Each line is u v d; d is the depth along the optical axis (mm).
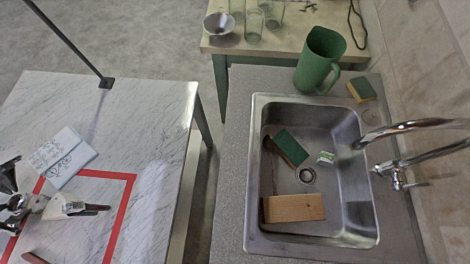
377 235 595
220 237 593
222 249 581
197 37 2127
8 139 841
